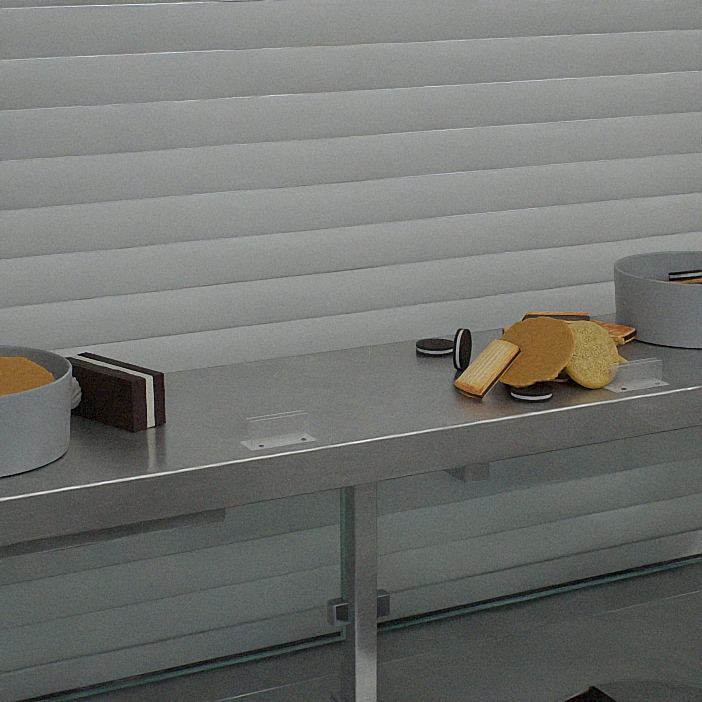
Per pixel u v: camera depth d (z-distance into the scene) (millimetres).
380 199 2121
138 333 2011
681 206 2343
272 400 1769
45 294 1946
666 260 2129
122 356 2007
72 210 1940
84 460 1579
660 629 2261
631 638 2234
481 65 2146
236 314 2064
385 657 2179
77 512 1515
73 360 1721
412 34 2091
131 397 1651
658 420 1802
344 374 1866
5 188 1896
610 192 2282
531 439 1730
